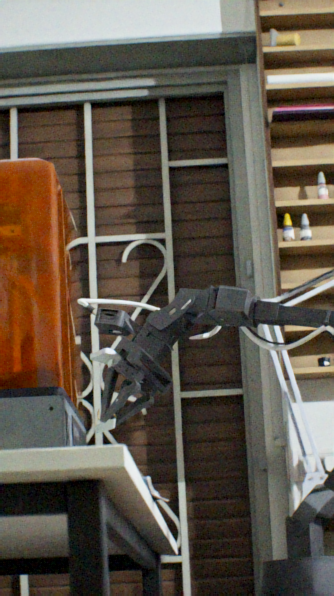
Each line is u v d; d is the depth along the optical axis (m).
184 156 3.377
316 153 3.116
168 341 1.889
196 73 3.370
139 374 1.852
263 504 3.078
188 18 3.226
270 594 1.730
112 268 3.307
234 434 3.186
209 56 3.318
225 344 3.247
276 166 3.034
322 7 3.216
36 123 3.416
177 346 3.226
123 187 3.362
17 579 3.112
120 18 3.232
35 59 3.278
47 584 3.108
